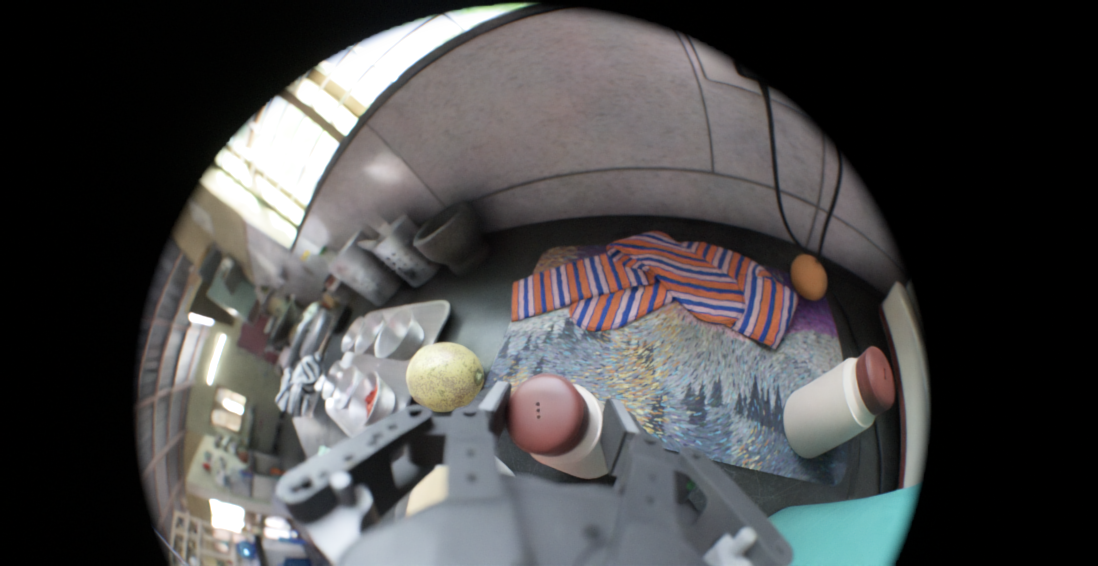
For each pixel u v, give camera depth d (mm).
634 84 72
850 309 92
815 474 100
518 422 110
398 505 253
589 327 233
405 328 366
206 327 1630
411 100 113
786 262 152
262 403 3621
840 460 85
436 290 395
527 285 290
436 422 85
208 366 1950
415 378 220
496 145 206
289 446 3079
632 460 62
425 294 409
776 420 134
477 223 308
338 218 376
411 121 153
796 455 116
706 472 65
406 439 69
